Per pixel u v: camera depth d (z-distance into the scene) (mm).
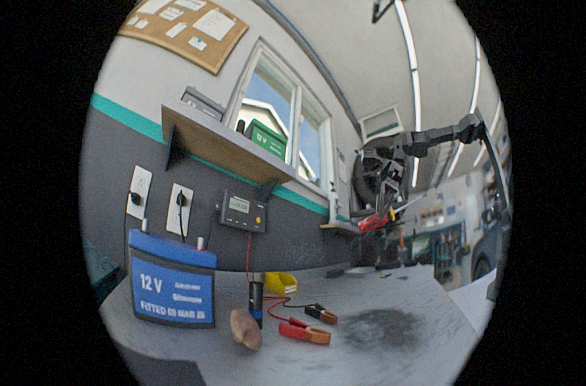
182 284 131
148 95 215
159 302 93
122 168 153
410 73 1005
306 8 759
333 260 905
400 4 408
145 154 227
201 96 300
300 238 687
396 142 337
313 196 828
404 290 303
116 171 132
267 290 435
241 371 88
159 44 192
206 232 367
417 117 1468
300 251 672
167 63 256
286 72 901
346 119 1747
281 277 511
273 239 563
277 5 733
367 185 1334
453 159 1907
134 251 79
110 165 107
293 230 660
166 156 263
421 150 295
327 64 1255
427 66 792
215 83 436
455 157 1788
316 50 1130
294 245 648
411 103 1351
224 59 452
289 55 911
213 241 380
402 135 331
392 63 1016
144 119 215
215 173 418
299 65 1002
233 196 415
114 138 113
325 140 1286
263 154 394
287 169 462
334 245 941
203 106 307
